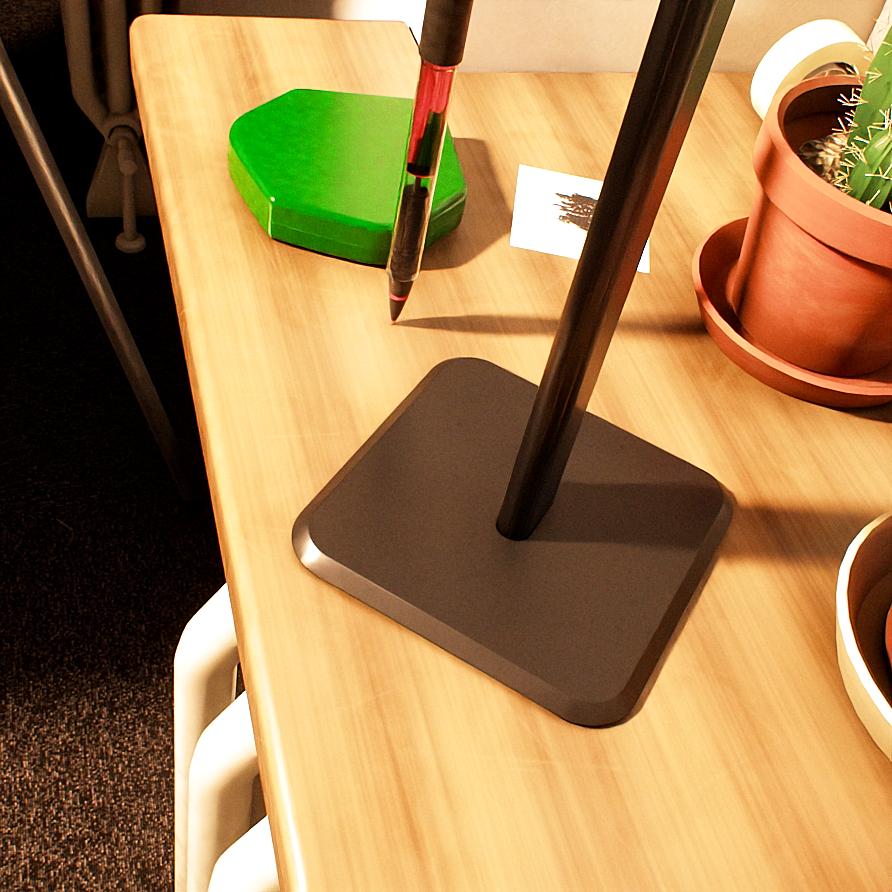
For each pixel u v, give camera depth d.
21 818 1.133
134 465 1.440
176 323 1.619
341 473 0.386
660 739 0.343
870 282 0.414
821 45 0.542
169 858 1.129
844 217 0.396
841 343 0.442
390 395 0.419
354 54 0.571
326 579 0.358
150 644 1.279
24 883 1.094
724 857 0.322
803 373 0.438
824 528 0.411
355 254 0.460
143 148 1.872
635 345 0.460
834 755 0.350
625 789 0.330
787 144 0.411
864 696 0.345
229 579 0.374
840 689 0.366
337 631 0.349
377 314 0.447
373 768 0.322
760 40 0.618
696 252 0.480
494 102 0.563
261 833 0.488
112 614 1.296
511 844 0.314
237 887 0.491
